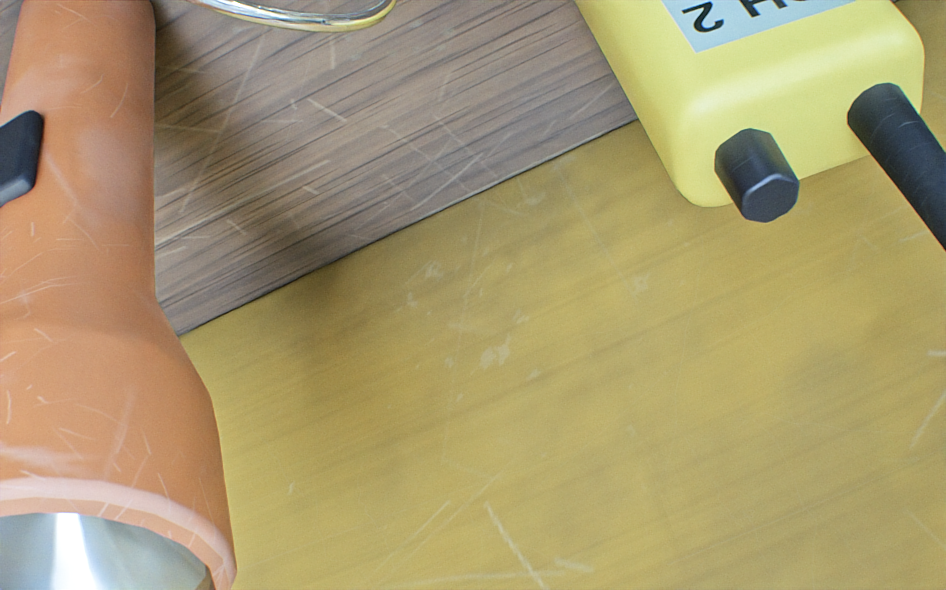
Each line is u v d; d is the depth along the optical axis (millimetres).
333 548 300
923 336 264
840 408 263
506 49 315
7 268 180
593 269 322
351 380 334
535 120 339
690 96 196
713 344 290
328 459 320
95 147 210
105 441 149
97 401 154
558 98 334
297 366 347
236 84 302
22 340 157
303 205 343
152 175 231
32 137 204
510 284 331
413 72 314
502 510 286
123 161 214
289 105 312
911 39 194
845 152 211
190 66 294
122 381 160
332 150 329
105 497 144
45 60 228
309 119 318
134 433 154
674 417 282
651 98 207
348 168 336
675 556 258
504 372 313
